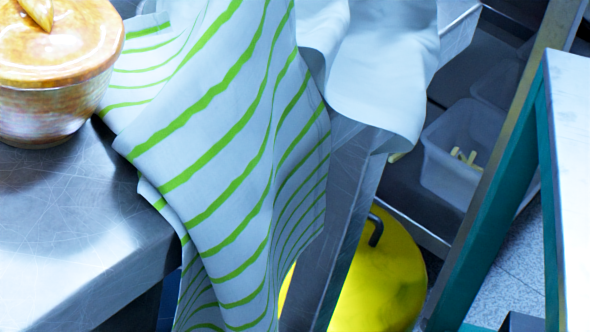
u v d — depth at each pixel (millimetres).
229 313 506
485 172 1238
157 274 479
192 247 479
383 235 1159
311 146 535
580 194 763
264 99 468
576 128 837
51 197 483
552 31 1075
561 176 782
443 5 643
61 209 476
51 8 476
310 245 816
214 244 471
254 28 454
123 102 523
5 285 435
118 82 549
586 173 785
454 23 626
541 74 940
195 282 517
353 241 805
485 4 1904
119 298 462
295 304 865
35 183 492
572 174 784
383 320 1058
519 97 1150
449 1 648
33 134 492
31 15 475
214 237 470
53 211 475
